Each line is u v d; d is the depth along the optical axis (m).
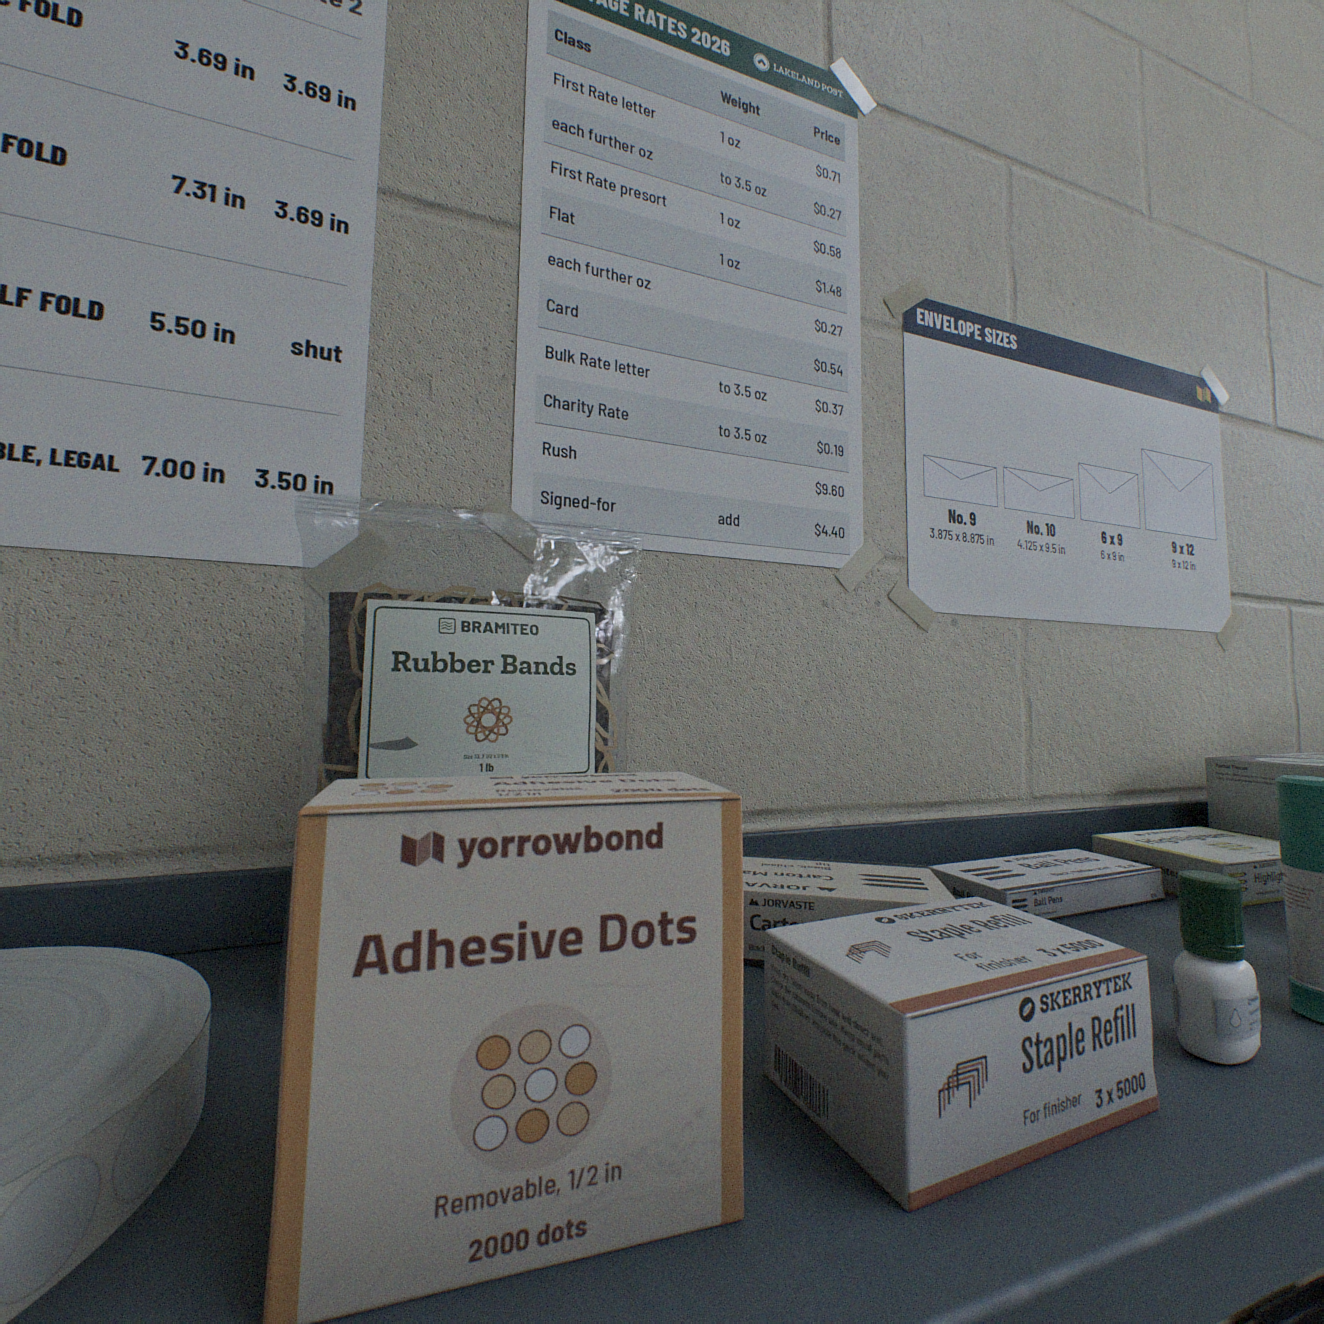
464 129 0.435
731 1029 0.174
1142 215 0.692
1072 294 0.642
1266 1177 0.190
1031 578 0.590
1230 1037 0.244
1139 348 0.673
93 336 0.352
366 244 0.406
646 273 0.474
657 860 0.172
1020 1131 0.193
